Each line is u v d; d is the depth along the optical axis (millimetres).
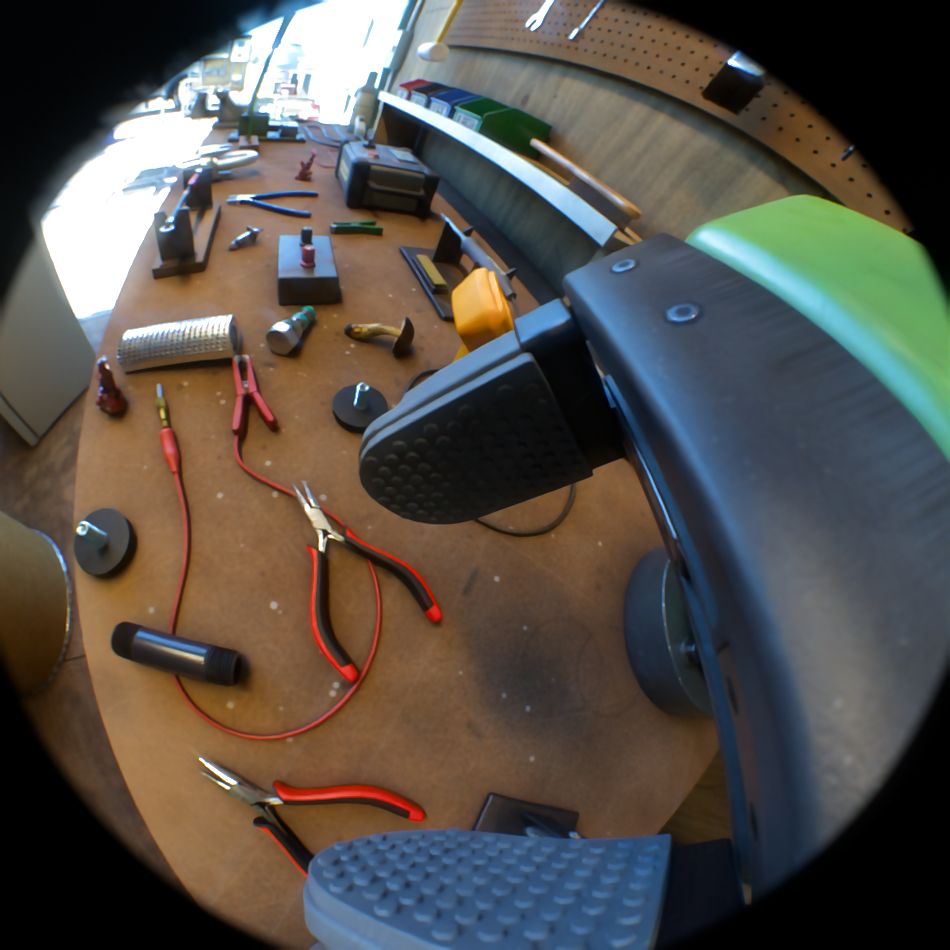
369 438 70
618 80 270
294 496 204
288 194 378
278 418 225
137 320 203
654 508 62
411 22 502
